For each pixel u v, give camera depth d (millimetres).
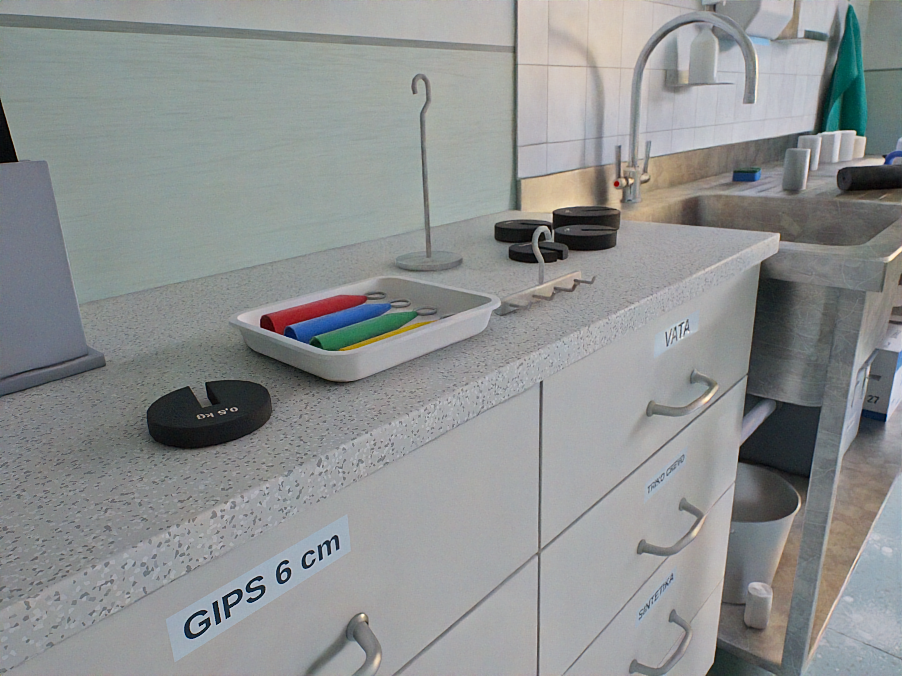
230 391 468
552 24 1321
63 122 721
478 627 615
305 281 827
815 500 1116
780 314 1138
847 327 1016
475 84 1198
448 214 1210
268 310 614
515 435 600
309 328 570
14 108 686
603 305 683
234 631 405
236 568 397
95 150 751
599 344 642
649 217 1508
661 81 1705
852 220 1506
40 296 522
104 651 345
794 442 1839
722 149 2068
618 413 752
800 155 1692
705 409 977
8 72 676
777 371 1171
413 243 1036
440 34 1112
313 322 576
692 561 1059
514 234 1006
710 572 1147
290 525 423
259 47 875
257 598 413
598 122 1516
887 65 3114
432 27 1096
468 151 1218
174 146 816
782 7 1885
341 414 459
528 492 636
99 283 781
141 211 801
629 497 820
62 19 702
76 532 338
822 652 1424
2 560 318
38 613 295
